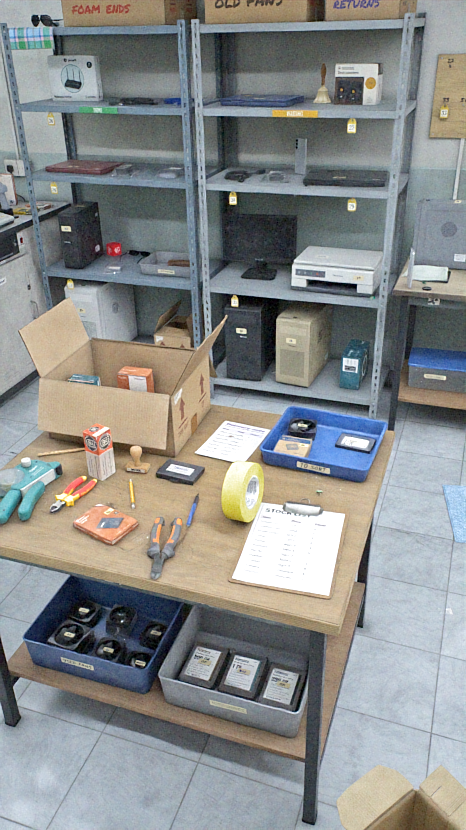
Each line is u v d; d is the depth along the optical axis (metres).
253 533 1.652
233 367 3.740
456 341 3.714
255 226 3.534
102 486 1.842
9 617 2.453
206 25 2.970
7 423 3.654
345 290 3.364
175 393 1.888
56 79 3.515
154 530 1.636
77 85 3.502
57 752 1.996
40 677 1.977
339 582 1.508
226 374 3.833
